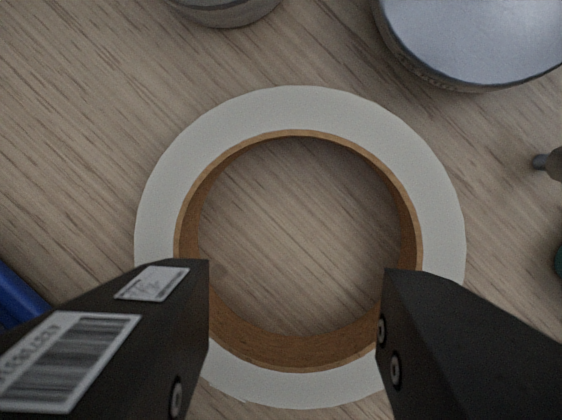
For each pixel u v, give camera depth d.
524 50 0.121
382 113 0.130
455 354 0.071
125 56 0.156
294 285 0.164
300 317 0.166
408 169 0.131
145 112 0.159
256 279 0.165
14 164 0.165
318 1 0.149
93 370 0.062
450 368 0.067
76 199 0.165
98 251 0.168
